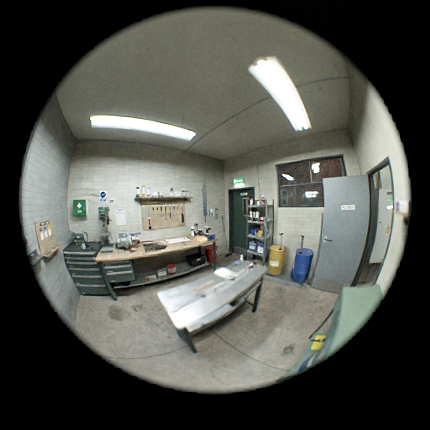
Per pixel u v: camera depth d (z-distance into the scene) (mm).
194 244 2165
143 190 2084
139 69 504
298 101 733
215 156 3400
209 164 3373
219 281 1051
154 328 788
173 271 2087
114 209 1801
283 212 2309
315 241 1708
